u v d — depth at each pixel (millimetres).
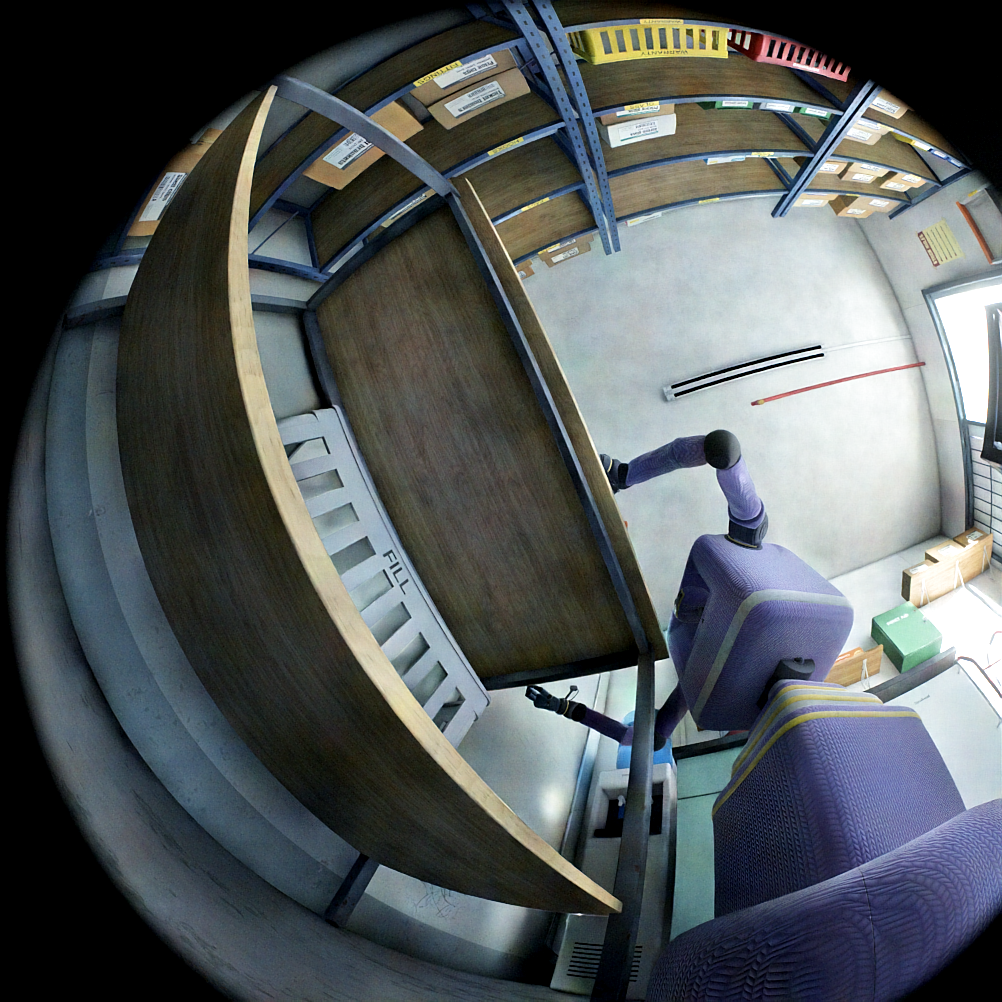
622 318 1941
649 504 2378
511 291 619
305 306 645
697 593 947
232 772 329
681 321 1871
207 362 110
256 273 498
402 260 613
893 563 1975
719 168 841
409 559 920
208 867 98
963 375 1049
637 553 2527
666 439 2192
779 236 1421
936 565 1354
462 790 185
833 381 1699
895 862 114
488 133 466
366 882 399
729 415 2041
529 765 1208
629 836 402
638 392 2113
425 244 590
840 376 1729
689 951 176
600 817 1105
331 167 329
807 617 620
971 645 975
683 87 272
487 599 919
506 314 604
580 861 1176
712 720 736
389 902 450
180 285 89
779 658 650
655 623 846
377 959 202
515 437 745
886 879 104
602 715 1145
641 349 2000
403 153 298
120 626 208
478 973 461
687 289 1771
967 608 1165
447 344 689
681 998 113
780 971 85
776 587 661
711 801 832
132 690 198
